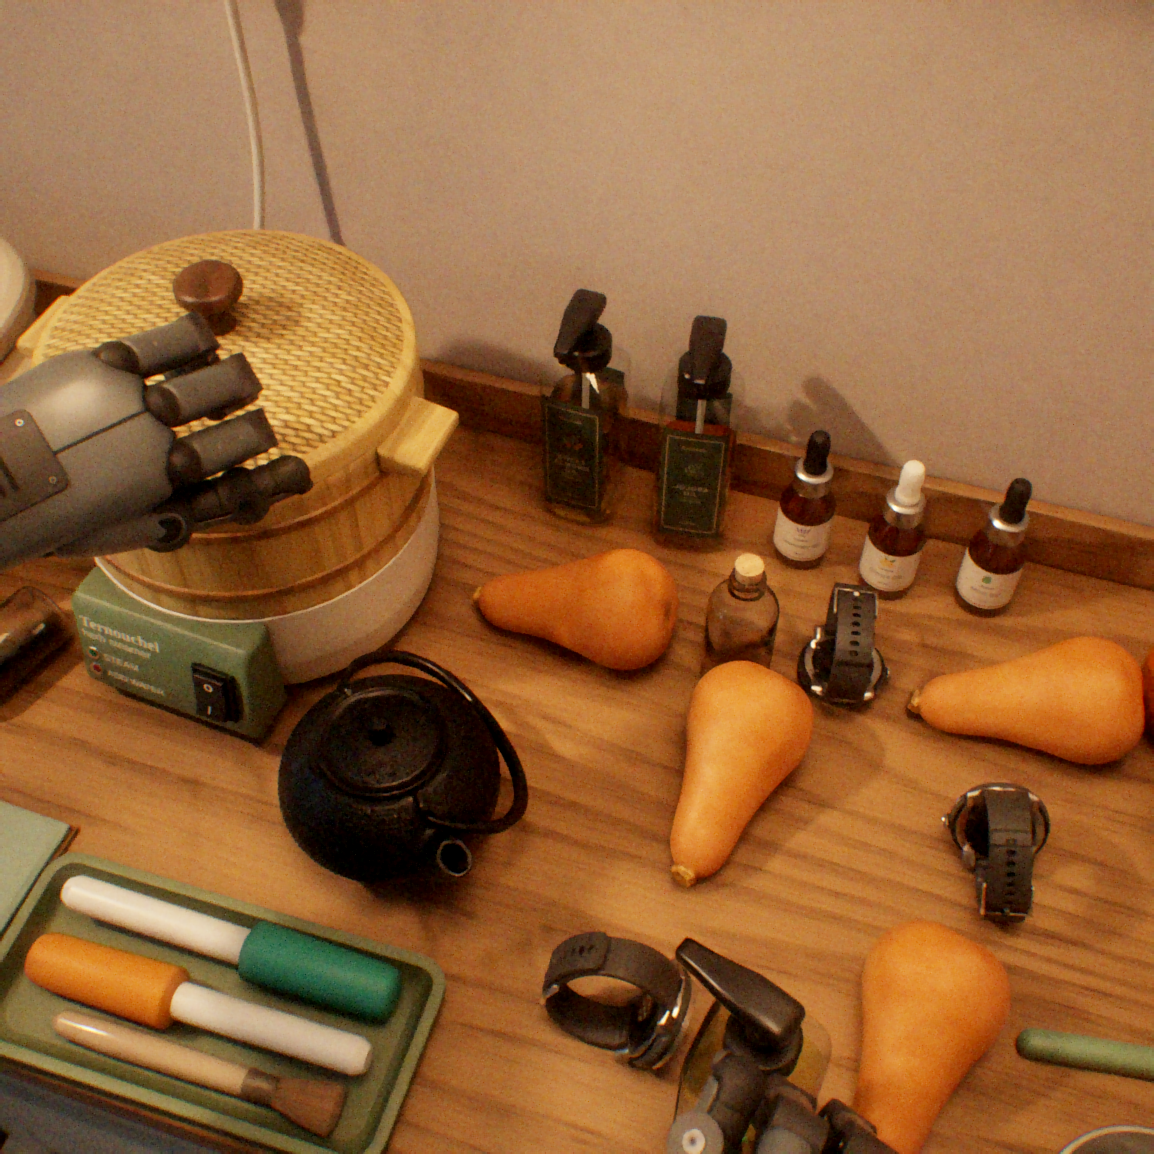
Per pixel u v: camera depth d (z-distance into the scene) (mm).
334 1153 636
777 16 667
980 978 637
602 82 725
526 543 881
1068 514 836
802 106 699
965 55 652
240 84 801
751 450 875
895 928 666
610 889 734
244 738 792
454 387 918
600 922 723
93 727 797
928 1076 631
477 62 740
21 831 748
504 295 859
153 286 733
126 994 668
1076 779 775
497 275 849
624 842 751
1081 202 690
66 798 768
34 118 873
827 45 670
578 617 785
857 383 822
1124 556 842
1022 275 732
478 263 846
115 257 946
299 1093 651
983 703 765
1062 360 764
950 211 717
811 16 662
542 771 779
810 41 672
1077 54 635
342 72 772
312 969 675
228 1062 662
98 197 908
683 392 788
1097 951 713
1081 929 720
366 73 768
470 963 709
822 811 763
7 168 915
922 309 768
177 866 743
